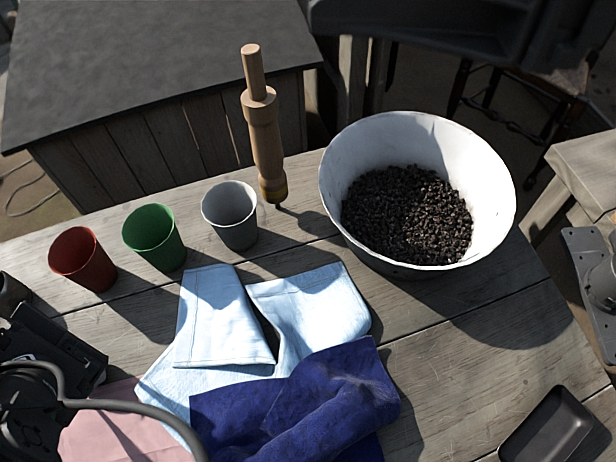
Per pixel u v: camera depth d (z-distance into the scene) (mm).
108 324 437
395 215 506
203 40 954
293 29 983
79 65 909
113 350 420
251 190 447
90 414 379
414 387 399
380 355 419
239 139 1125
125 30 957
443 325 436
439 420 379
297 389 370
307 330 430
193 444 141
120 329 434
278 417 359
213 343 416
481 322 436
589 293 444
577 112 1105
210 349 414
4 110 852
